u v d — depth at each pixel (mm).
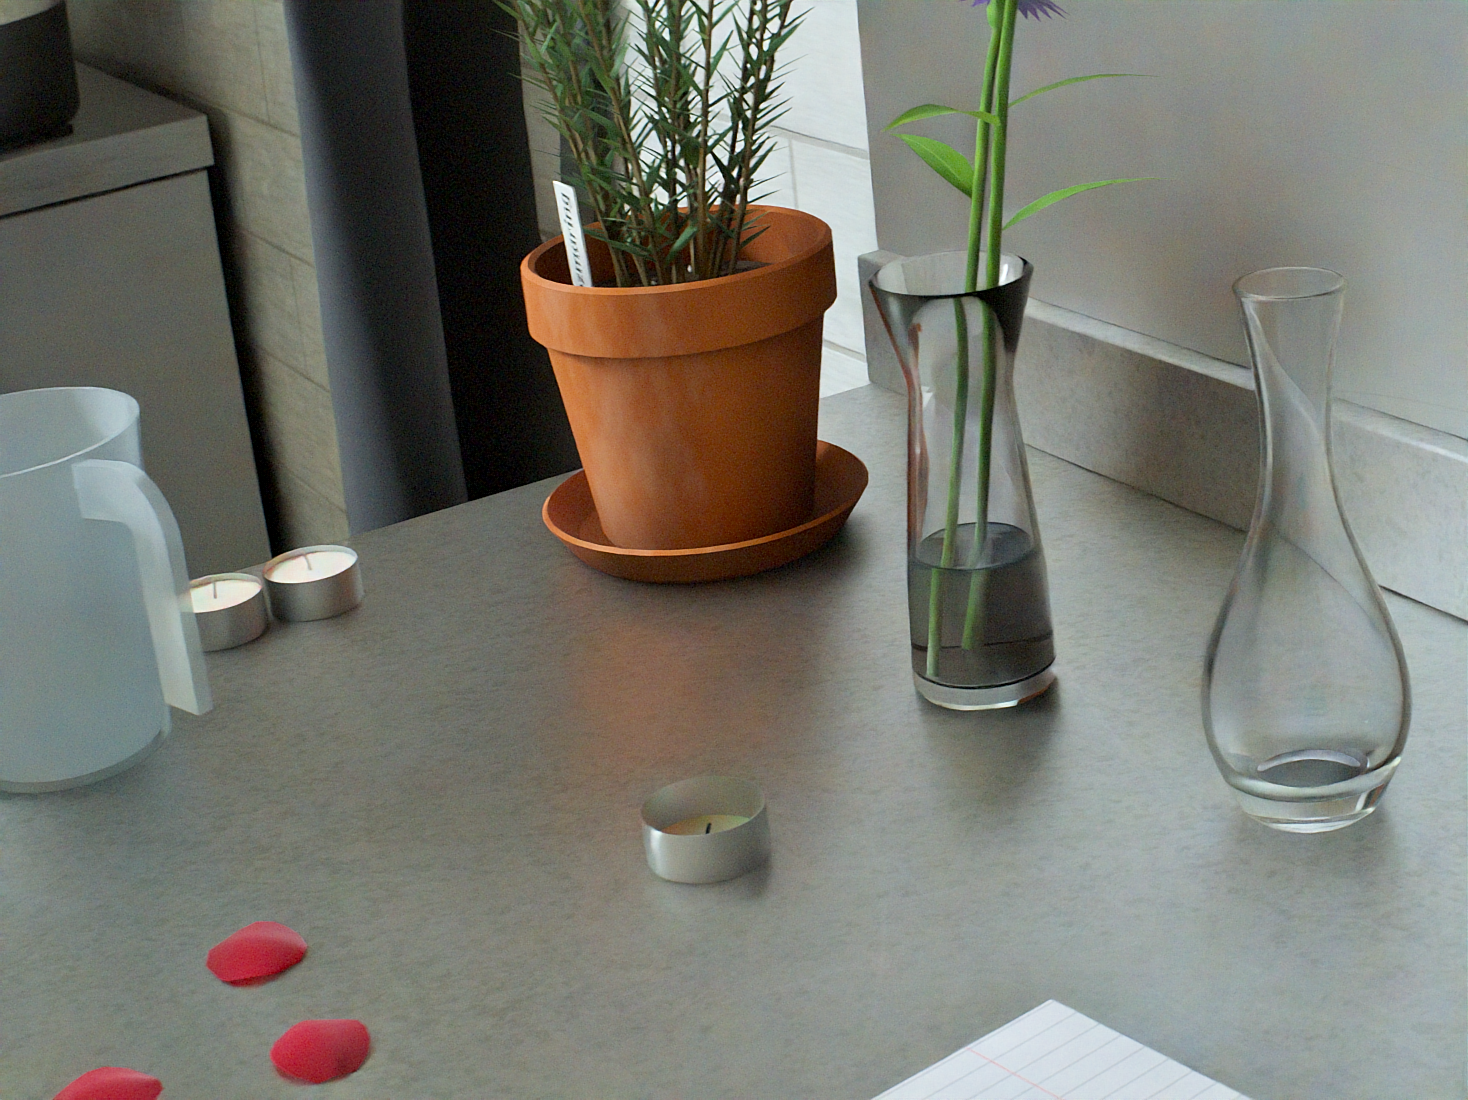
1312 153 887
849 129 1149
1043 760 788
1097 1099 610
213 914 718
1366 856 717
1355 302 889
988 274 784
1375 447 880
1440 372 862
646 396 919
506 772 800
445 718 841
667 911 711
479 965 686
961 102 1059
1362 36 851
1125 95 966
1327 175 884
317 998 671
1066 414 1031
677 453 929
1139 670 846
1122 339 992
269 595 931
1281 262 916
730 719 829
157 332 1929
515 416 1526
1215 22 912
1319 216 893
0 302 1842
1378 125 856
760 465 943
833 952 685
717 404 923
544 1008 663
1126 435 1000
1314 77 876
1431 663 835
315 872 741
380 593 951
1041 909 701
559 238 978
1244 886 706
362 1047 644
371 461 1392
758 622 904
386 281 1362
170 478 1961
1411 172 849
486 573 964
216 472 1985
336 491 1912
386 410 1378
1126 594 907
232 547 2007
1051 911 700
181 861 750
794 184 1203
